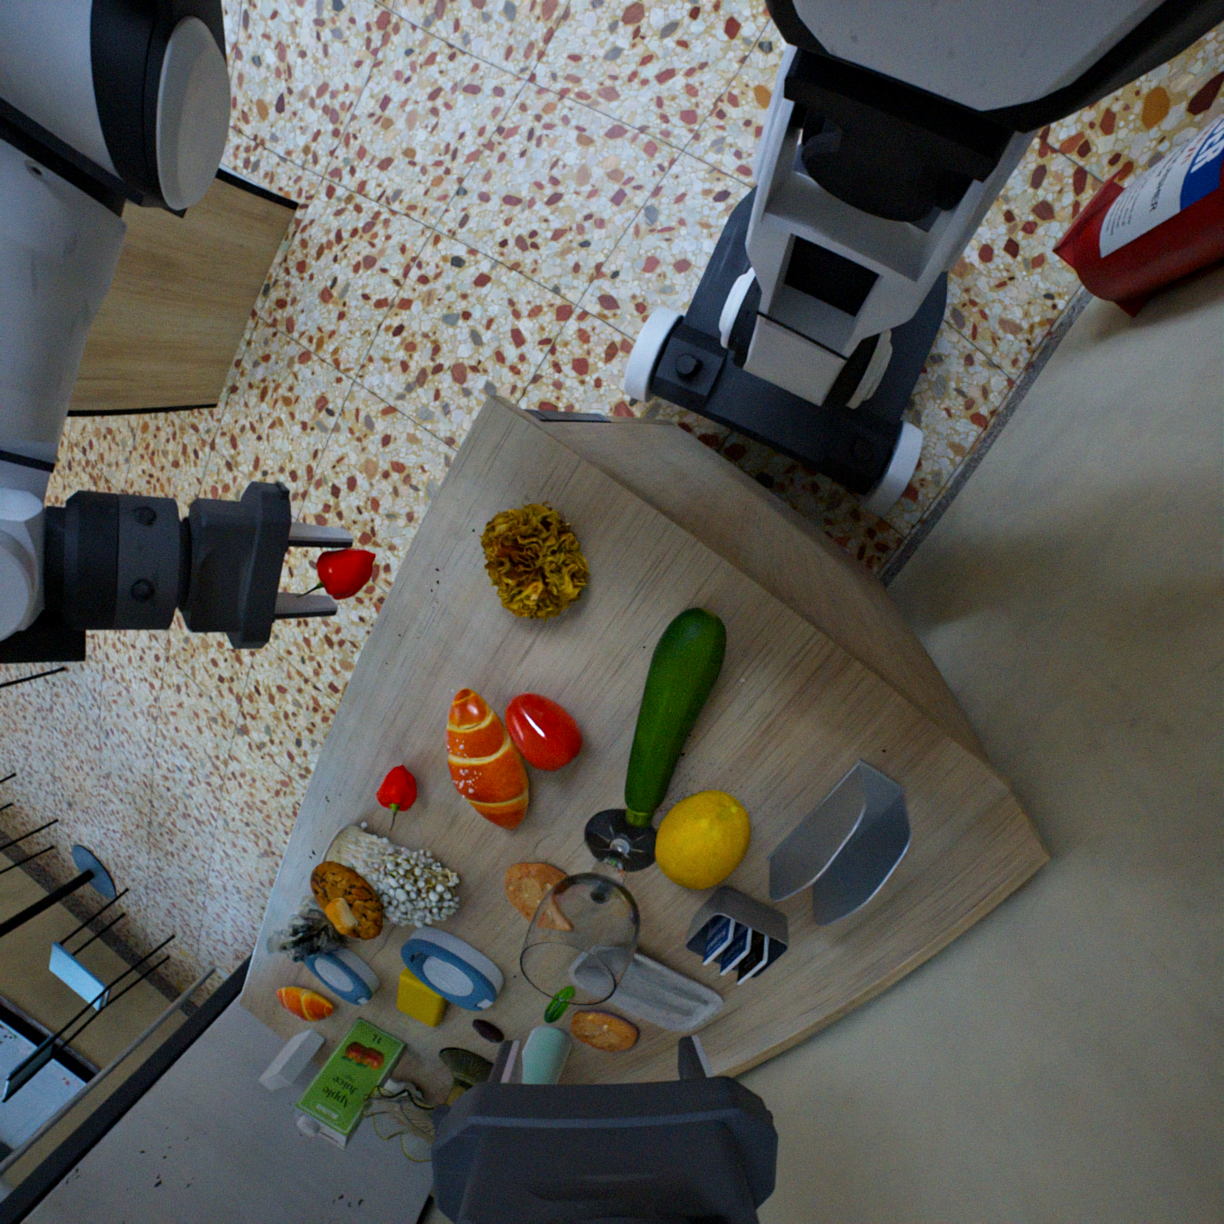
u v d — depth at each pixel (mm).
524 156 1174
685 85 1037
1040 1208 246
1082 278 708
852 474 1055
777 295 557
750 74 997
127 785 2442
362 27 1143
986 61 162
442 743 567
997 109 188
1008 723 559
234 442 1616
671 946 580
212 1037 919
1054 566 629
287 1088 925
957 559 942
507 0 1054
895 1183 305
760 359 641
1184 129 855
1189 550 410
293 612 416
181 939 2867
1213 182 498
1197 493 434
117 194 226
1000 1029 319
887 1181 310
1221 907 255
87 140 192
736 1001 587
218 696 1969
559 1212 113
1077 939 313
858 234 409
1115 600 479
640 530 457
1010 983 339
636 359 1095
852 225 413
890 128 252
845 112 257
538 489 467
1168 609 401
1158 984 258
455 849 609
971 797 452
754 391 1065
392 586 528
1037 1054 286
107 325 1080
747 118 1034
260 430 1578
